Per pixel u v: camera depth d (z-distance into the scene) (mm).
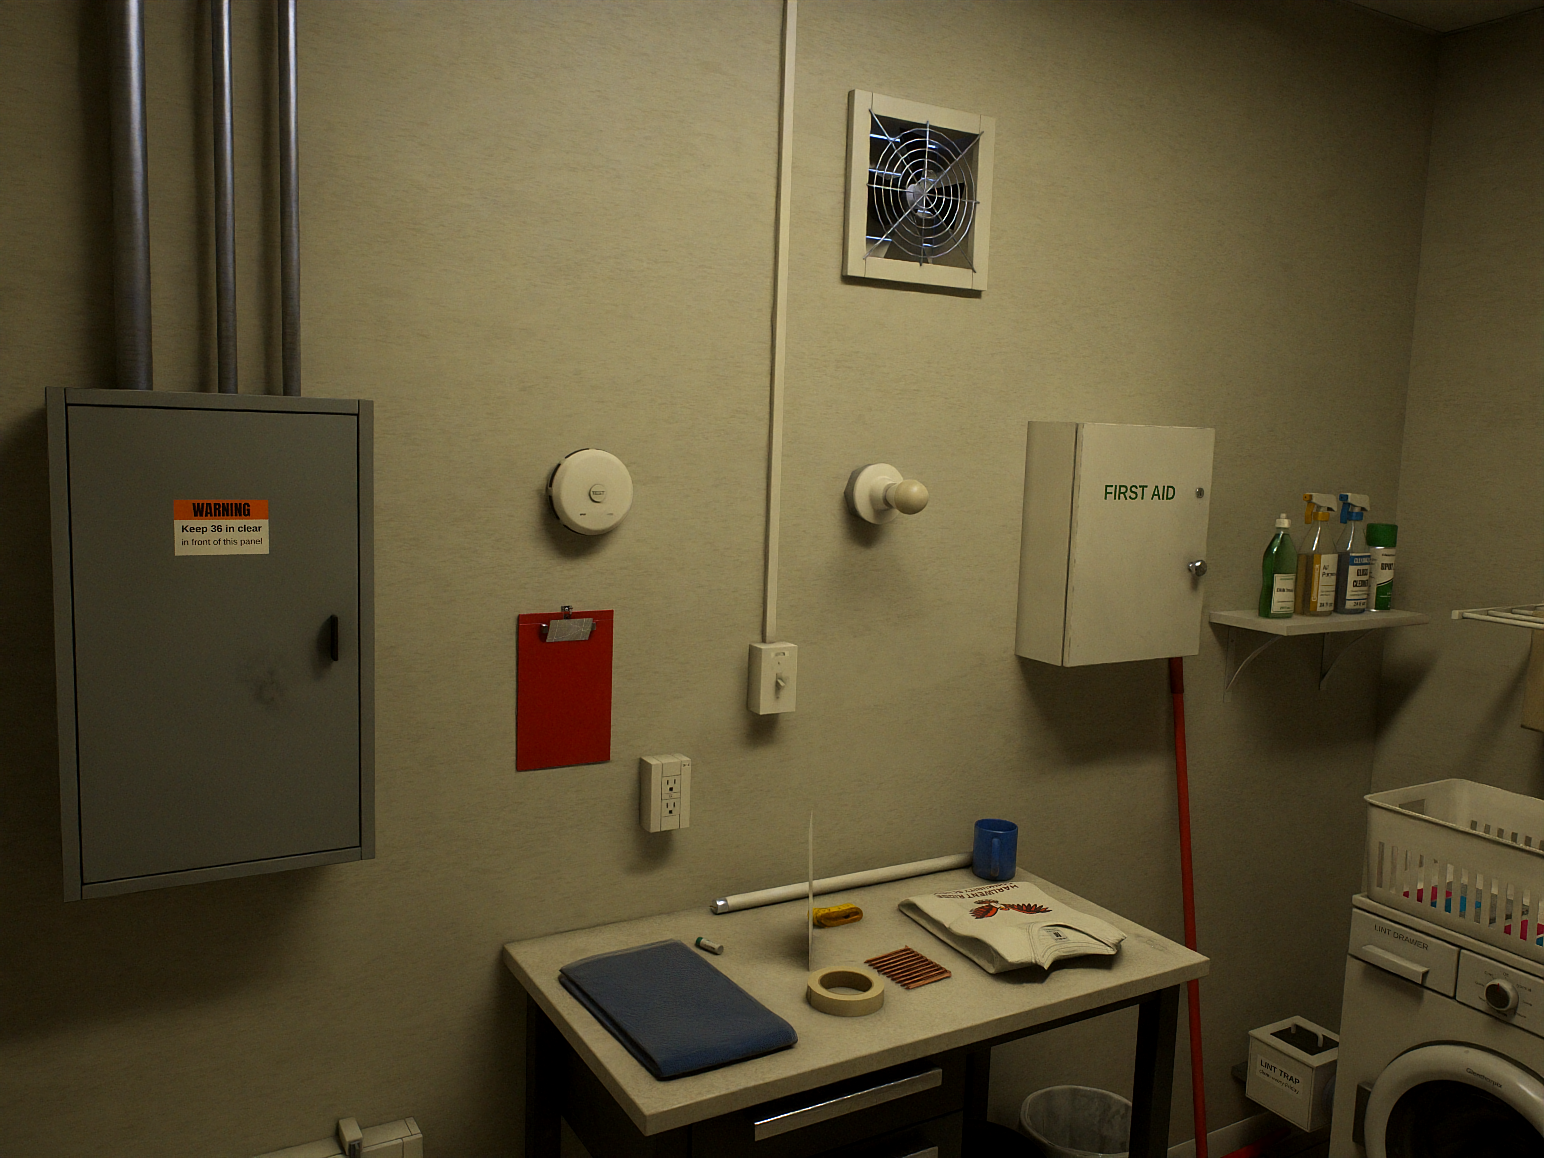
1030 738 2481
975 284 2250
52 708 1596
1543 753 2729
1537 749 2740
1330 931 3078
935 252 2346
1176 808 2730
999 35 2236
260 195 1649
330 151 1687
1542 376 2708
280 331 1681
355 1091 1859
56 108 1521
